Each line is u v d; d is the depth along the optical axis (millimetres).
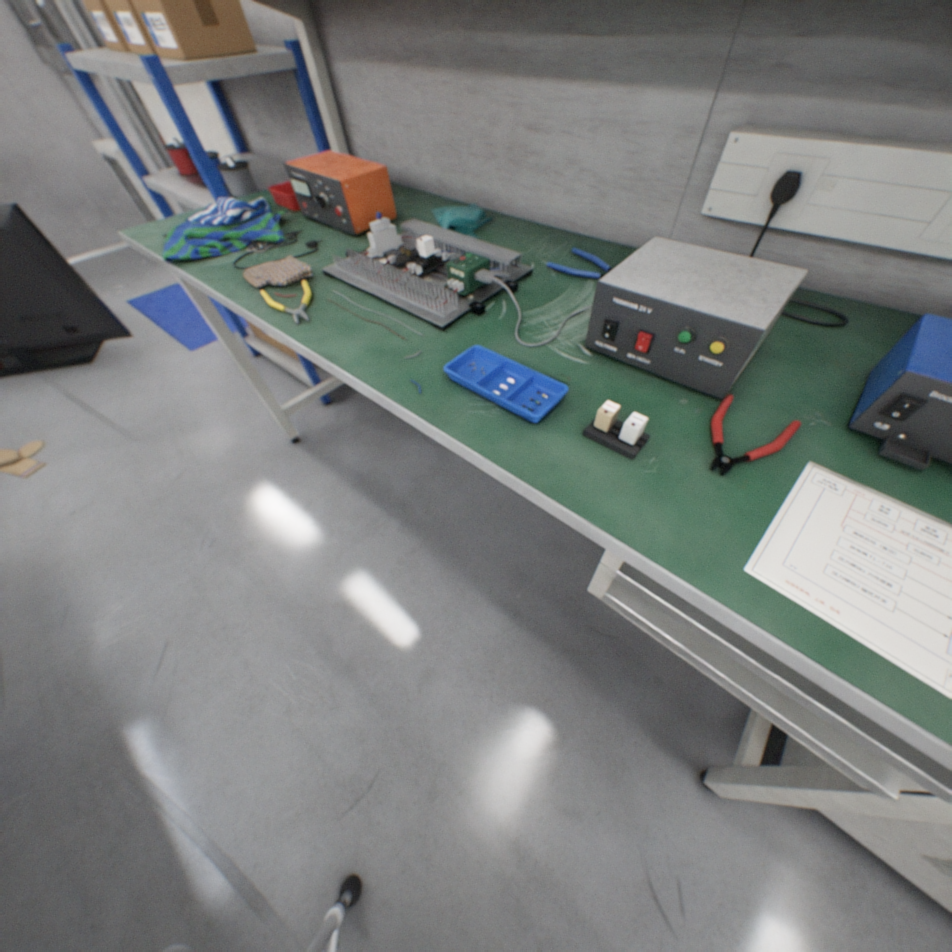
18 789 1012
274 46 1286
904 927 822
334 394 1945
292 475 1619
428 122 1092
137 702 1120
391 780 986
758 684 502
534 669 1128
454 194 1179
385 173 990
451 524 1443
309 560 1371
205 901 877
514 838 915
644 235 909
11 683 1166
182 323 2391
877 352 640
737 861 885
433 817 942
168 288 2675
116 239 3084
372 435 1754
